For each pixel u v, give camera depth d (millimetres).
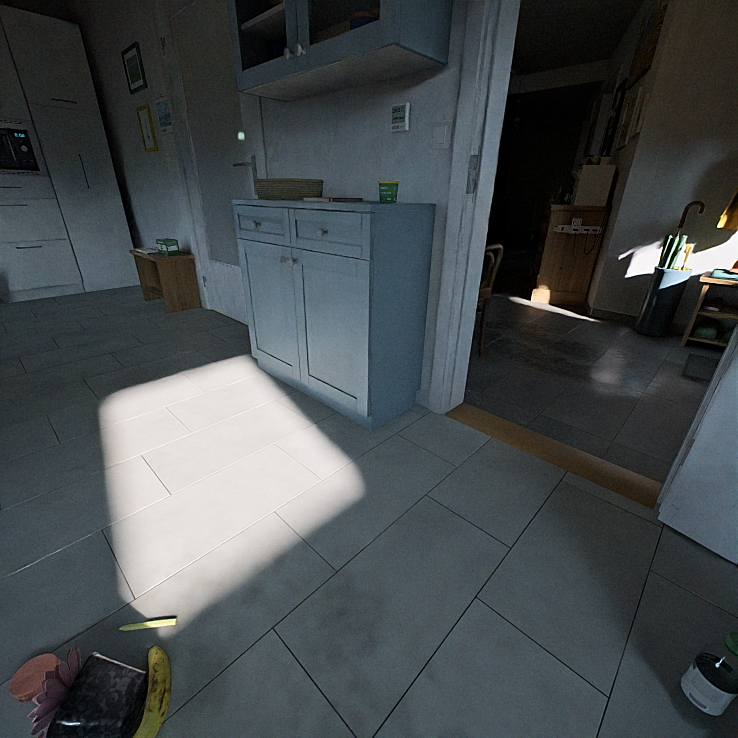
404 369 1616
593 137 4667
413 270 1447
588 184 3085
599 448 1502
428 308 1595
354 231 1272
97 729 631
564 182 9504
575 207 3146
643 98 2619
